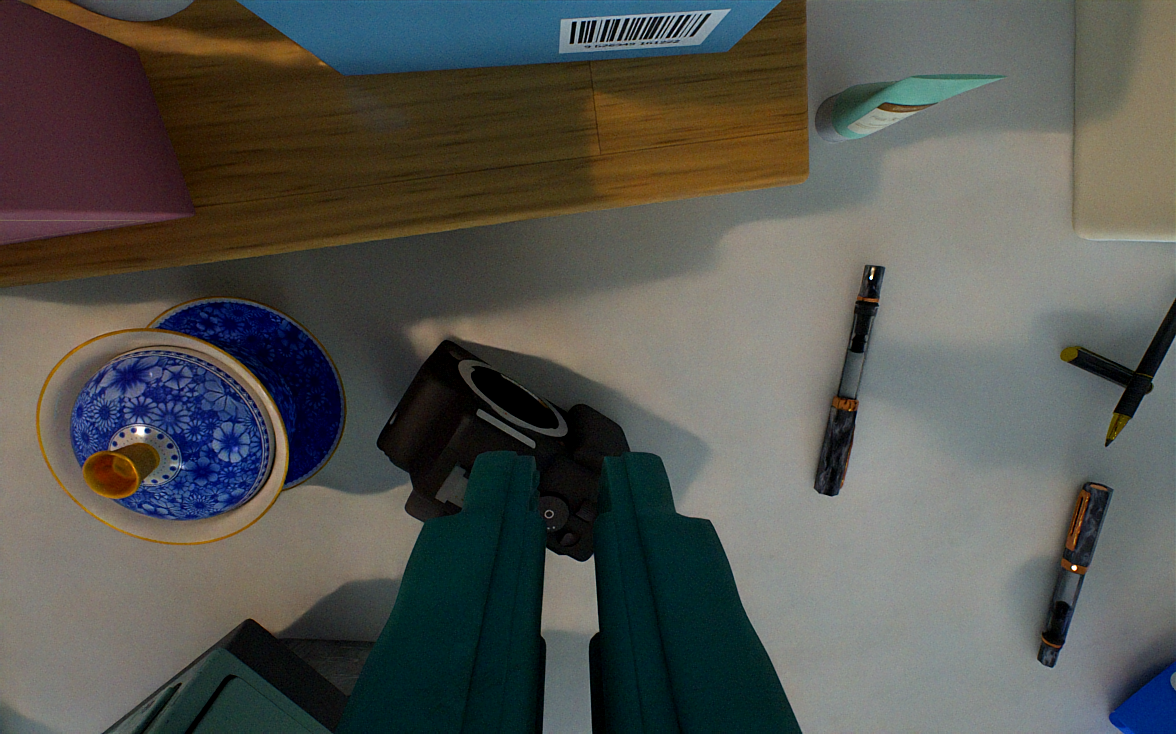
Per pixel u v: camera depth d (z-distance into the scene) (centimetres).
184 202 20.5
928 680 41.5
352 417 32.9
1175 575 40.5
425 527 7.7
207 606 35.5
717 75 21.2
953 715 42.6
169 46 19.7
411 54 18.3
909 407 35.5
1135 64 27.8
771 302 33.0
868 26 29.4
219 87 20.1
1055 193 32.5
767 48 21.1
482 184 21.6
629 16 16.3
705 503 36.2
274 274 30.5
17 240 20.1
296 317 31.2
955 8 29.5
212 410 23.6
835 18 29.2
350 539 35.0
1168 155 27.4
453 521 7.8
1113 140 29.7
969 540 38.5
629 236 31.4
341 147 20.9
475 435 24.5
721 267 32.2
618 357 33.2
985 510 37.9
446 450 24.6
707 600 6.5
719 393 34.2
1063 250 33.5
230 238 21.4
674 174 22.0
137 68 19.4
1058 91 31.0
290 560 35.1
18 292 29.8
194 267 30.1
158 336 23.4
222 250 21.5
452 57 18.9
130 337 23.4
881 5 29.2
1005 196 32.3
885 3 29.2
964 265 33.3
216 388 23.8
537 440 26.5
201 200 21.0
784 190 31.3
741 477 35.9
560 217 30.8
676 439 34.8
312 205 21.3
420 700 5.1
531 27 16.6
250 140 20.6
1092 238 32.2
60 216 15.8
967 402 35.7
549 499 27.2
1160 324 35.2
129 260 21.4
